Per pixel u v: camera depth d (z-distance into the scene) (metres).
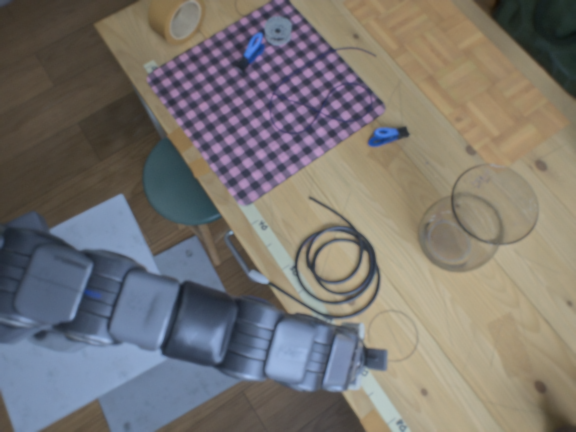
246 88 0.949
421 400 0.764
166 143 1.247
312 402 1.463
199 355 0.330
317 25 0.999
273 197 0.877
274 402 1.464
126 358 0.868
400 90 0.948
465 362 0.783
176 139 0.916
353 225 0.848
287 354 0.355
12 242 0.318
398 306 0.812
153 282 0.323
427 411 0.759
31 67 1.858
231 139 0.913
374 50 0.978
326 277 0.829
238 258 0.921
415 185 0.883
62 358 0.868
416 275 0.829
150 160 1.231
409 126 0.922
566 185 0.881
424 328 0.800
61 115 1.789
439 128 0.920
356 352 0.430
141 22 1.005
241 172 0.891
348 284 0.825
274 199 0.876
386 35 0.986
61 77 1.842
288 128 0.920
